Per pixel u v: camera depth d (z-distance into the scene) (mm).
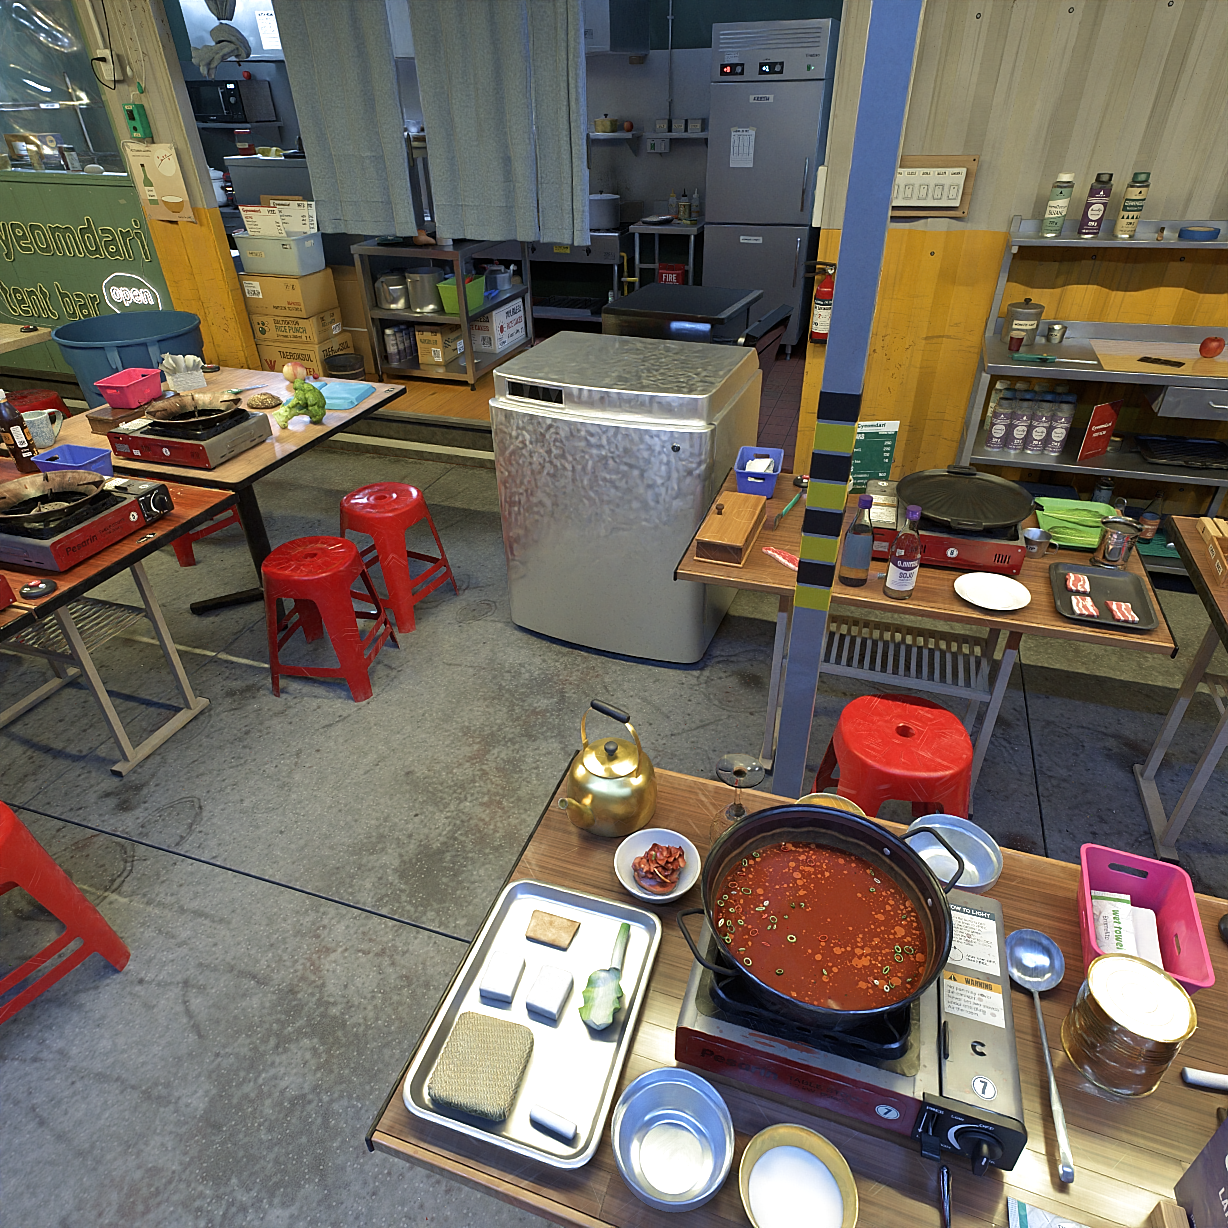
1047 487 3359
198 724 2621
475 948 1069
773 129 5098
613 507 2527
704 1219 833
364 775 2410
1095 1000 902
